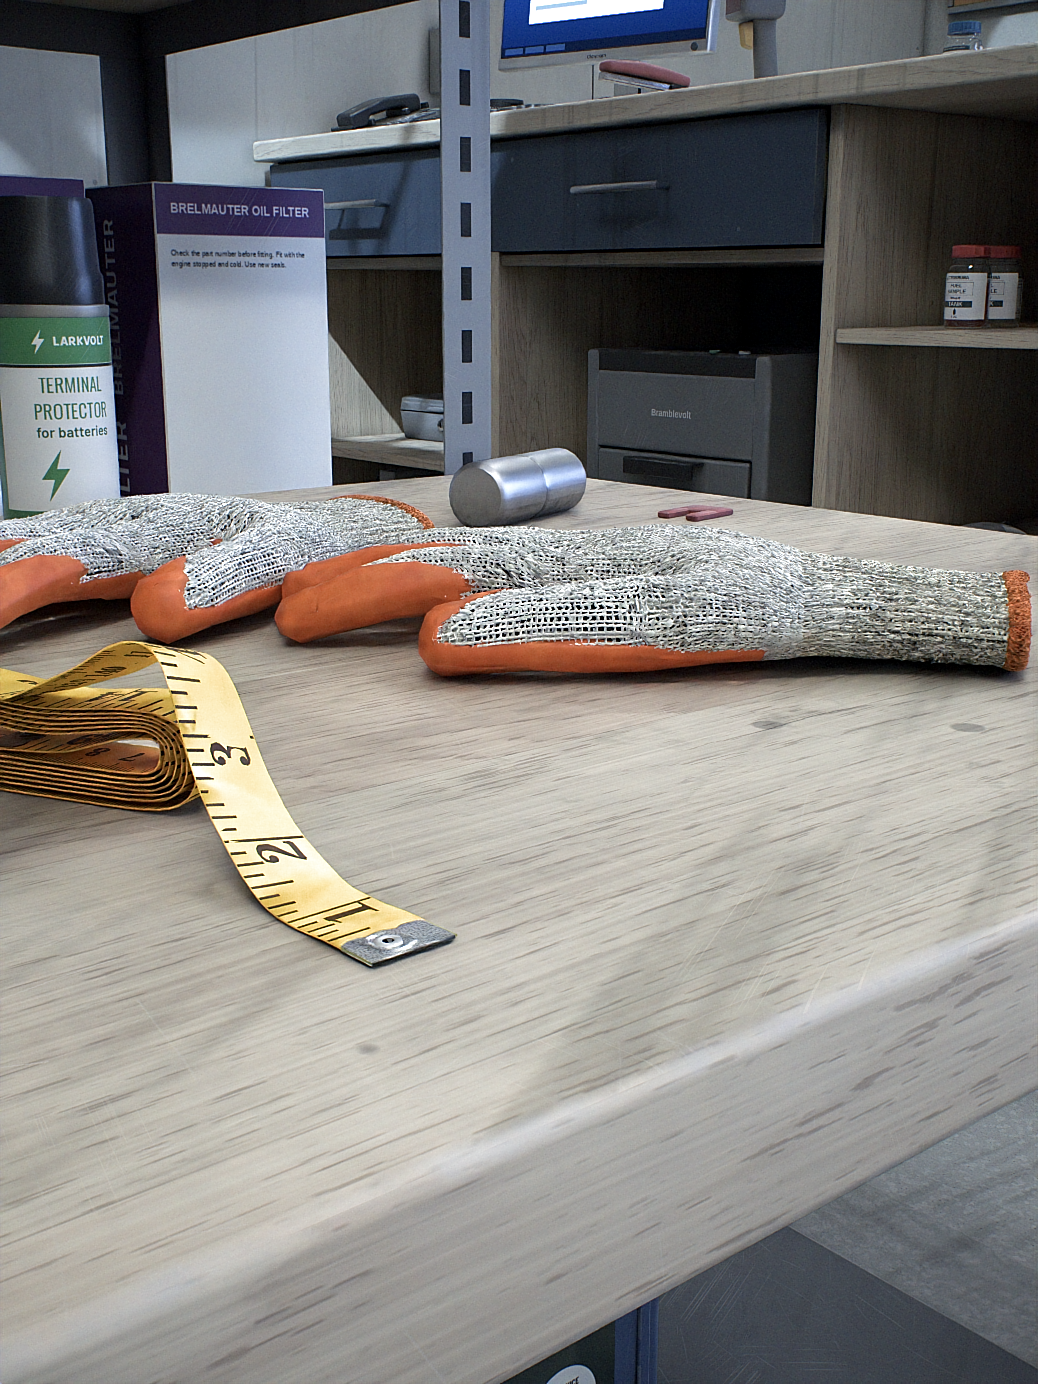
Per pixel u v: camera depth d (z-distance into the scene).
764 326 2.826
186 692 0.325
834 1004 0.265
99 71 2.718
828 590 0.480
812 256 2.035
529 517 0.797
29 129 2.661
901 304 2.098
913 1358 0.790
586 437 2.676
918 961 0.280
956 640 0.470
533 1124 0.226
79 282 0.704
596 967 0.276
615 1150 0.236
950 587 0.484
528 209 2.389
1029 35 3.835
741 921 0.296
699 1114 0.247
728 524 0.787
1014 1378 0.777
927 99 1.926
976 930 0.293
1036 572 0.655
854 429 2.085
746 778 0.381
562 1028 0.253
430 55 3.123
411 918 0.293
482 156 0.993
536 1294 0.230
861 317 2.051
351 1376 0.210
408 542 0.539
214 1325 0.194
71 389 0.709
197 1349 0.193
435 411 2.983
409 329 3.161
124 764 0.360
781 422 2.225
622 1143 0.236
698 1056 0.246
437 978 0.271
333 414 3.085
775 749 0.405
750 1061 0.252
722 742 0.411
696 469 2.320
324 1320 0.205
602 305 2.643
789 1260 0.868
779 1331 0.810
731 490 2.275
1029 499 2.373
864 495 2.124
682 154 2.141
